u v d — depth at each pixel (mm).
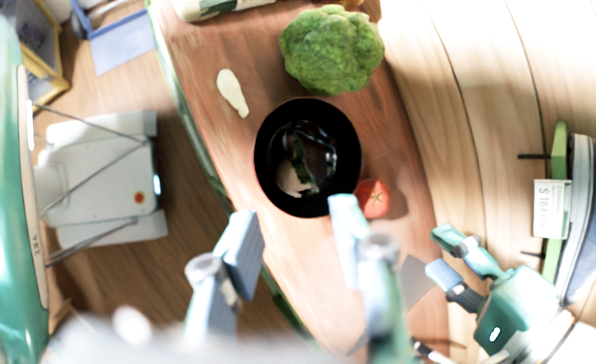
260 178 305
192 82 292
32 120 606
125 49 813
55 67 580
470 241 182
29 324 93
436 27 309
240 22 313
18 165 114
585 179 135
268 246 351
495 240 390
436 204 507
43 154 531
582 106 158
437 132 422
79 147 613
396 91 455
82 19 550
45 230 669
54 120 679
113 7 741
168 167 968
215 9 270
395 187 459
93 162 645
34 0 301
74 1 428
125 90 847
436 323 591
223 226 1089
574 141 148
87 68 736
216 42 301
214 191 1066
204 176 1043
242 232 105
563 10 117
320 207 326
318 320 397
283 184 336
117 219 705
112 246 850
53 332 486
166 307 962
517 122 269
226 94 311
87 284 774
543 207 179
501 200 350
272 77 342
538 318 92
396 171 459
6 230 90
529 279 121
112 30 761
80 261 764
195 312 61
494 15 215
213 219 1068
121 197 702
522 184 299
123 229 755
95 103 782
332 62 264
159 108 931
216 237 1076
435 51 337
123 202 706
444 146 423
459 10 257
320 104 307
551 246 180
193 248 1028
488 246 411
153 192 758
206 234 1054
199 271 79
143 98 892
